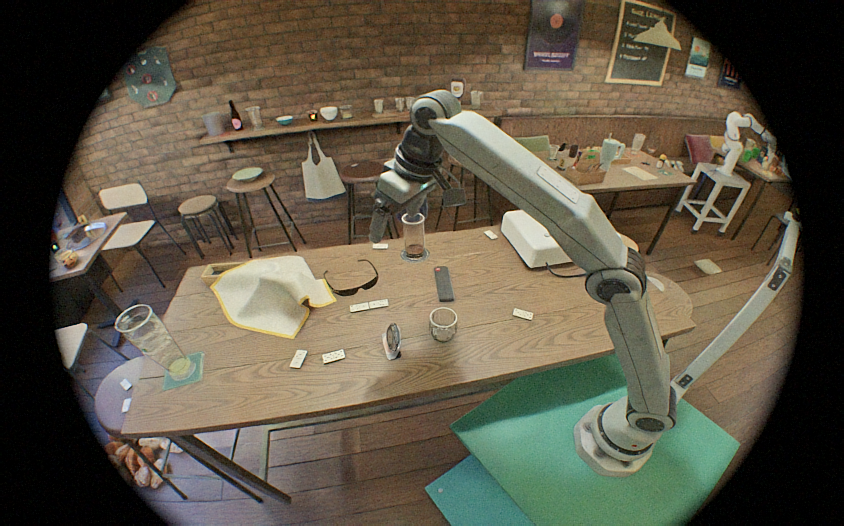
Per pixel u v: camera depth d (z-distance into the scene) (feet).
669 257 8.470
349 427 5.106
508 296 2.913
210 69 6.562
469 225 9.801
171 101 6.780
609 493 2.064
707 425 2.377
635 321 1.399
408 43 7.183
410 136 1.396
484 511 4.091
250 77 6.914
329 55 7.004
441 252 3.444
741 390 5.257
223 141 7.420
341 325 2.673
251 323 2.688
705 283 7.620
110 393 2.893
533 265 3.108
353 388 2.227
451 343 2.517
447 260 3.335
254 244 9.182
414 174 1.503
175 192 8.275
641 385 1.626
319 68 7.148
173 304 2.870
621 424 1.970
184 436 2.332
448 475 4.486
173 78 6.401
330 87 7.496
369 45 7.042
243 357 2.422
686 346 6.157
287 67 6.969
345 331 2.623
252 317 2.712
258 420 2.040
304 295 2.488
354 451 4.804
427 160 1.445
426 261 3.326
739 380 5.431
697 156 10.158
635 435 1.895
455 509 4.123
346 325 2.673
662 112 9.755
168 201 8.387
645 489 2.054
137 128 6.915
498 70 8.024
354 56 7.138
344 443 4.900
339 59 7.125
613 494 2.055
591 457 2.159
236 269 3.026
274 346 2.508
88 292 7.228
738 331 1.864
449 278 3.041
